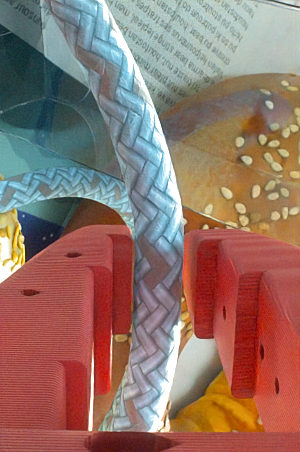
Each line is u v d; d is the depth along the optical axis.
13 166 0.248
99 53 0.111
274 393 0.105
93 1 0.111
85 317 0.098
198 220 0.246
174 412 0.316
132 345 0.124
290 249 0.114
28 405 0.083
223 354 0.117
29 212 0.255
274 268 0.109
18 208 0.252
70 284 0.104
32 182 0.192
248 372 0.113
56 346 0.093
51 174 0.195
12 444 0.056
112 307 0.122
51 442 0.056
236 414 0.307
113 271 0.120
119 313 0.122
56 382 0.087
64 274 0.107
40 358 0.091
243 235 0.119
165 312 0.121
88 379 0.095
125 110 0.113
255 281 0.109
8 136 0.244
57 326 0.096
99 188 0.205
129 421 0.129
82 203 0.256
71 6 0.110
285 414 0.101
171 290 0.120
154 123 0.114
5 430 0.058
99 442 0.058
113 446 0.059
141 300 0.121
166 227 0.117
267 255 0.113
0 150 0.244
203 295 0.120
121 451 0.059
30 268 0.108
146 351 0.123
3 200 0.187
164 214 0.116
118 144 0.114
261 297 0.108
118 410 0.130
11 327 0.096
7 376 0.087
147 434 0.058
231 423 0.305
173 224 0.117
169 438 0.057
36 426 0.080
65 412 0.091
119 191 0.211
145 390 0.126
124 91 0.112
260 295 0.109
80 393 0.091
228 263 0.113
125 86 0.112
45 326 0.096
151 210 0.116
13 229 0.210
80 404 0.092
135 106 0.113
